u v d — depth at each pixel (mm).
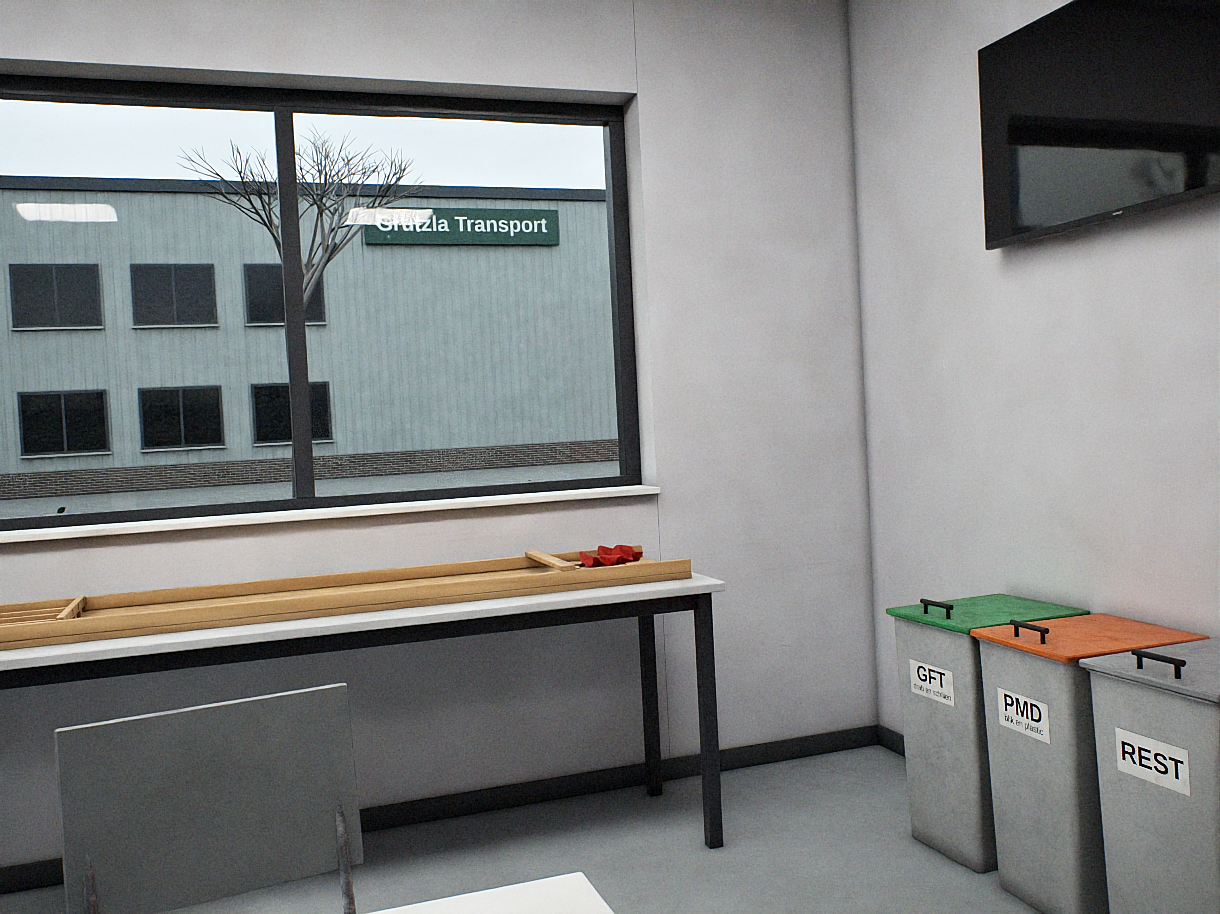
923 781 2865
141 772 1477
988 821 2684
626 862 2864
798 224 3636
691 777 3509
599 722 3421
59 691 2908
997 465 3091
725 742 3569
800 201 3637
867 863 2782
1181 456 2482
